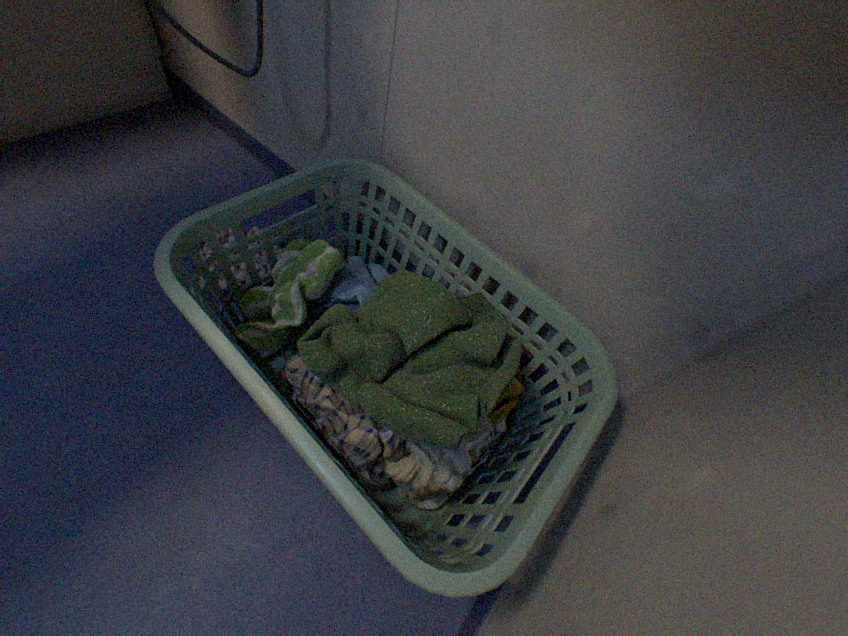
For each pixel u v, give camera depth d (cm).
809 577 18.0
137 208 74.8
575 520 42.2
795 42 27.1
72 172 76.6
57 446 50.4
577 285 51.3
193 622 43.5
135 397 55.6
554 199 46.2
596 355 47.5
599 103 37.2
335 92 60.1
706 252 38.7
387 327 46.4
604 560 32.6
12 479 47.5
